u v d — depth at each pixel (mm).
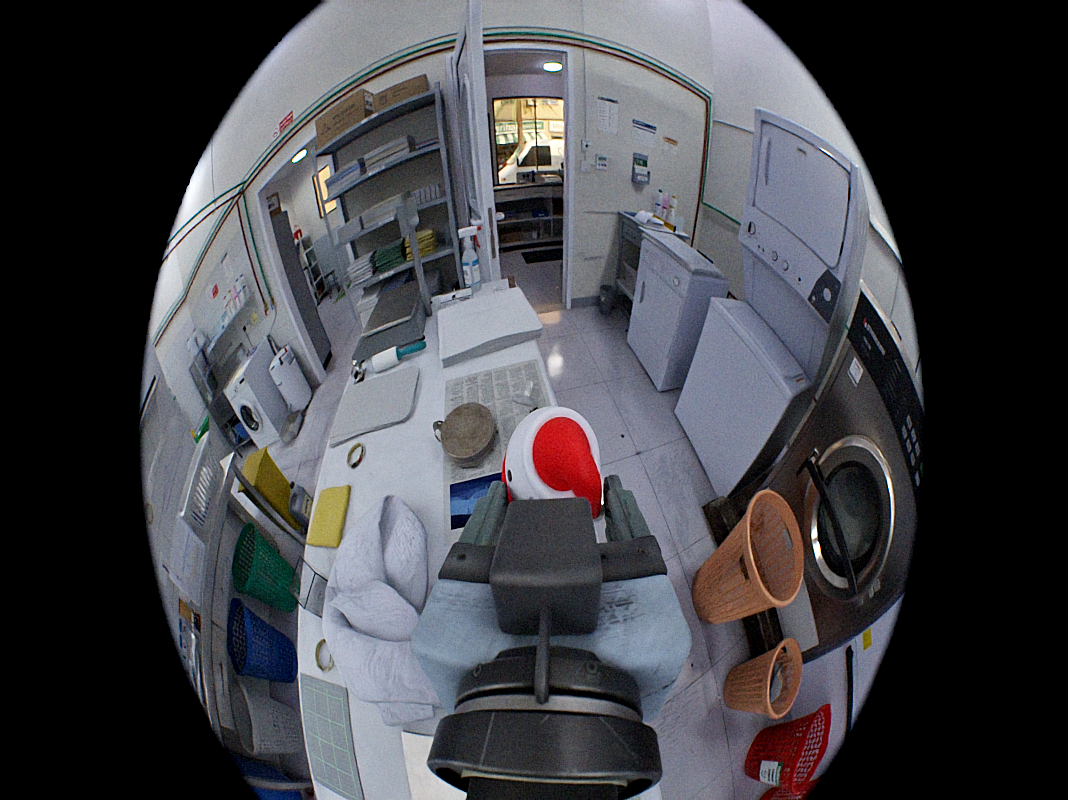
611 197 1902
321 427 1883
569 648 58
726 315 1042
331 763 167
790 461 727
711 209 1859
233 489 1443
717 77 767
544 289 2915
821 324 512
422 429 638
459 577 90
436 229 1797
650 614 65
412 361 810
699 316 1450
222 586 338
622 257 2332
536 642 64
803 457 641
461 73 815
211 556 311
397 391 706
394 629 293
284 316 1612
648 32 671
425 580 410
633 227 1861
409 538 402
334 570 340
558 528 75
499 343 788
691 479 1452
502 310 867
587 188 1828
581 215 1994
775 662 511
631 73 1050
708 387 1314
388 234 1672
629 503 140
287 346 1728
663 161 1648
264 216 898
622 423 1734
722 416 1221
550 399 671
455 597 80
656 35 672
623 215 1907
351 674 221
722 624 936
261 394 1500
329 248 3851
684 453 1565
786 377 767
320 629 340
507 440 603
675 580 1130
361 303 1644
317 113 629
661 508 1369
